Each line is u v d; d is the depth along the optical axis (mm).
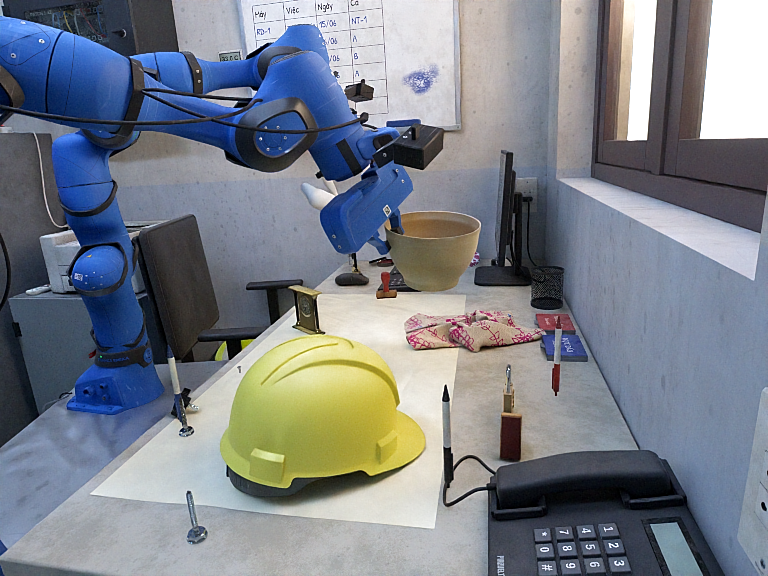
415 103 1773
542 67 1672
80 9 1693
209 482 663
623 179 1141
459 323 1112
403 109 1787
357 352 664
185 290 1684
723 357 446
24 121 2116
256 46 1828
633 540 464
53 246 1767
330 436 601
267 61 1125
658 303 618
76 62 566
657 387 621
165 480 672
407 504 600
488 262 1797
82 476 930
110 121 532
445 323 1117
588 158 1492
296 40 1145
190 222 1809
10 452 1023
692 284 514
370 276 1698
